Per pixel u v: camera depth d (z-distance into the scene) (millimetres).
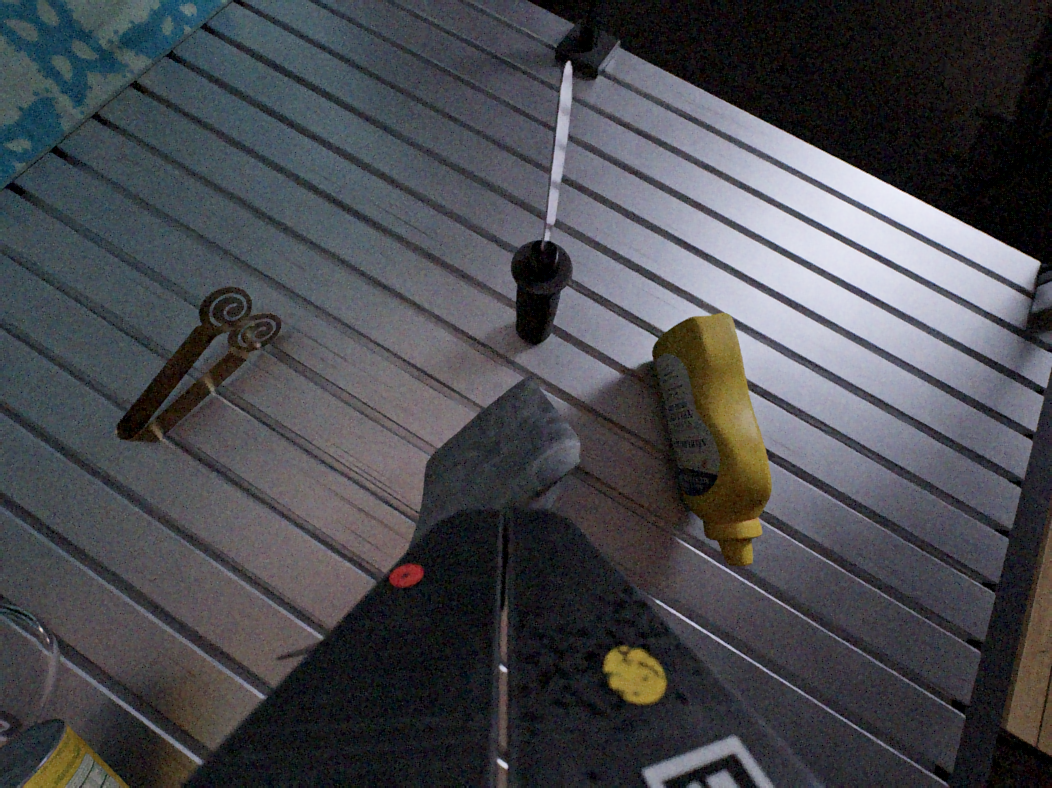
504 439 236
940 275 426
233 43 455
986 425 385
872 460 382
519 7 488
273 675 298
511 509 94
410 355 368
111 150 403
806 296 409
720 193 435
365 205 405
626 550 336
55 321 355
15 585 303
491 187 427
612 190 428
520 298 305
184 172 415
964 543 355
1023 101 1705
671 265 409
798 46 1706
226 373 341
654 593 340
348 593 315
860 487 362
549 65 467
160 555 314
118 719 286
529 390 274
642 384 387
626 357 380
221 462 334
